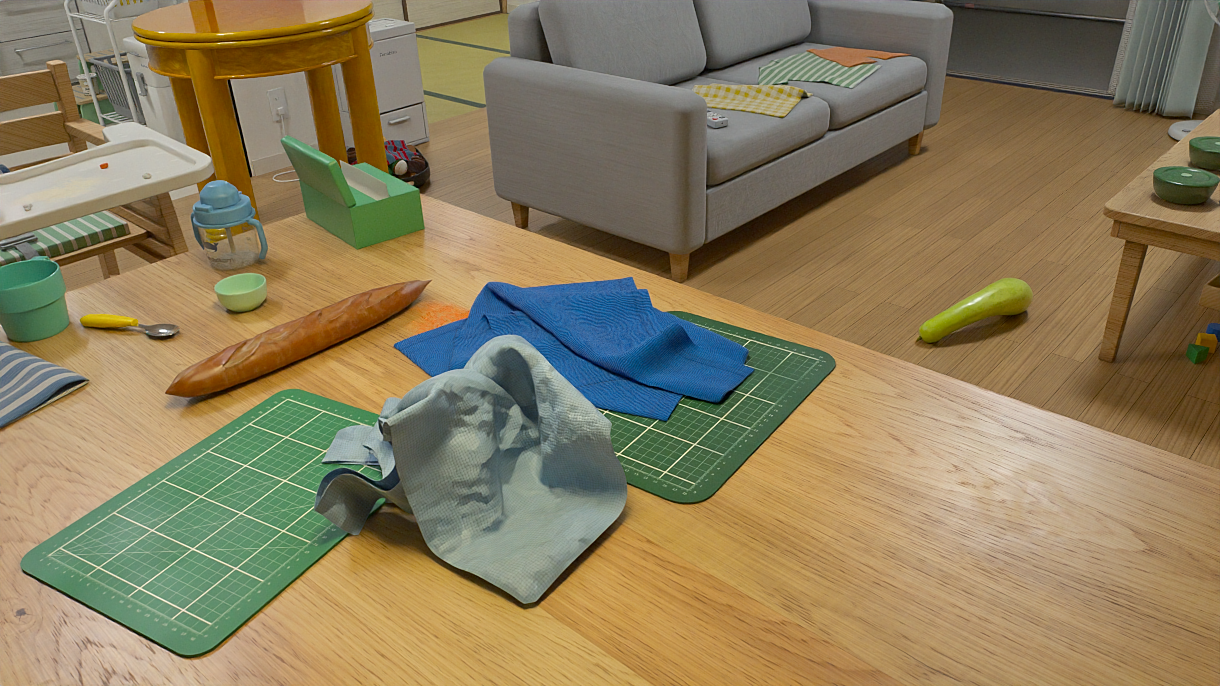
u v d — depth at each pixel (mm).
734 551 743
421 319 1108
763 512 783
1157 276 2694
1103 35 5373
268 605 710
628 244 3030
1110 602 682
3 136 1856
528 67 2808
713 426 891
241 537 775
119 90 4240
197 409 954
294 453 876
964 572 714
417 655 663
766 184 2868
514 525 775
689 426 892
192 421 935
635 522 778
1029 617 673
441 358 1019
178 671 658
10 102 1832
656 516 784
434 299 1152
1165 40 3911
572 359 1006
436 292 1169
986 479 810
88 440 912
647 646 662
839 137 3111
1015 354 2347
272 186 3641
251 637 683
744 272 2816
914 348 2391
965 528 757
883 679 630
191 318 1132
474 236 1321
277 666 659
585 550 751
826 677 633
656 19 3047
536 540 740
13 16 4712
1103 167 3490
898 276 2755
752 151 2746
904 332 2464
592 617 688
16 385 991
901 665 640
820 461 841
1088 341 2390
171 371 1023
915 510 778
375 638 678
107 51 4661
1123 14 5626
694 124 2485
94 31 4891
